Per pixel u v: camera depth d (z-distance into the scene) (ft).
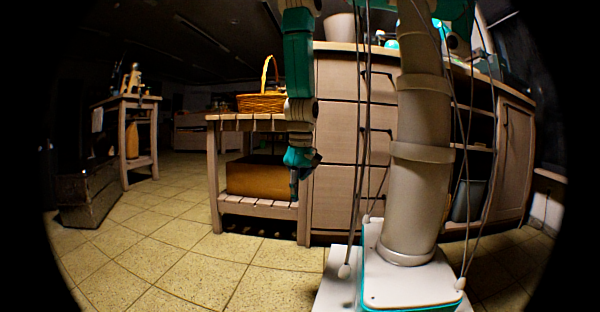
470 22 1.366
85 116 9.515
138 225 3.085
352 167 2.893
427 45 1.193
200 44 13.022
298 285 2.263
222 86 26.905
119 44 8.440
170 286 1.835
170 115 22.860
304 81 1.515
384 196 2.846
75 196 2.042
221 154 13.732
